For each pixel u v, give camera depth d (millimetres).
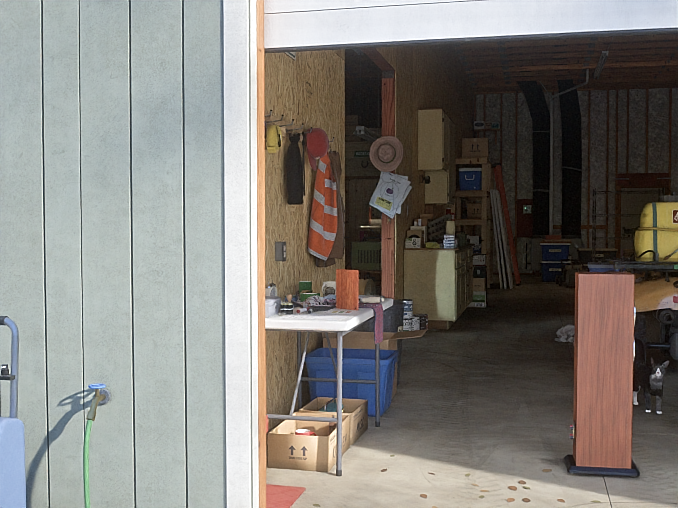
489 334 8873
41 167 3037
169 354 2945
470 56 16700
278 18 2982
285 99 4936
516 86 19423
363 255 10049
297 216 5207
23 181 3057
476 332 9040
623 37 14275
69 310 3032
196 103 2884
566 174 18746
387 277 8909
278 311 4044
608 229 19092
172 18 2893
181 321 2929
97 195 2987
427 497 3559
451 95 14588
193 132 2890
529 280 17498
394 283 8905
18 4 3034
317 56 5648
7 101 3060
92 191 2991
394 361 5130
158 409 2963
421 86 10764
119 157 2961
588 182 19076
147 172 2937
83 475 2877
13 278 3083
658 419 4966
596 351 3825
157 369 2958
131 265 2973
